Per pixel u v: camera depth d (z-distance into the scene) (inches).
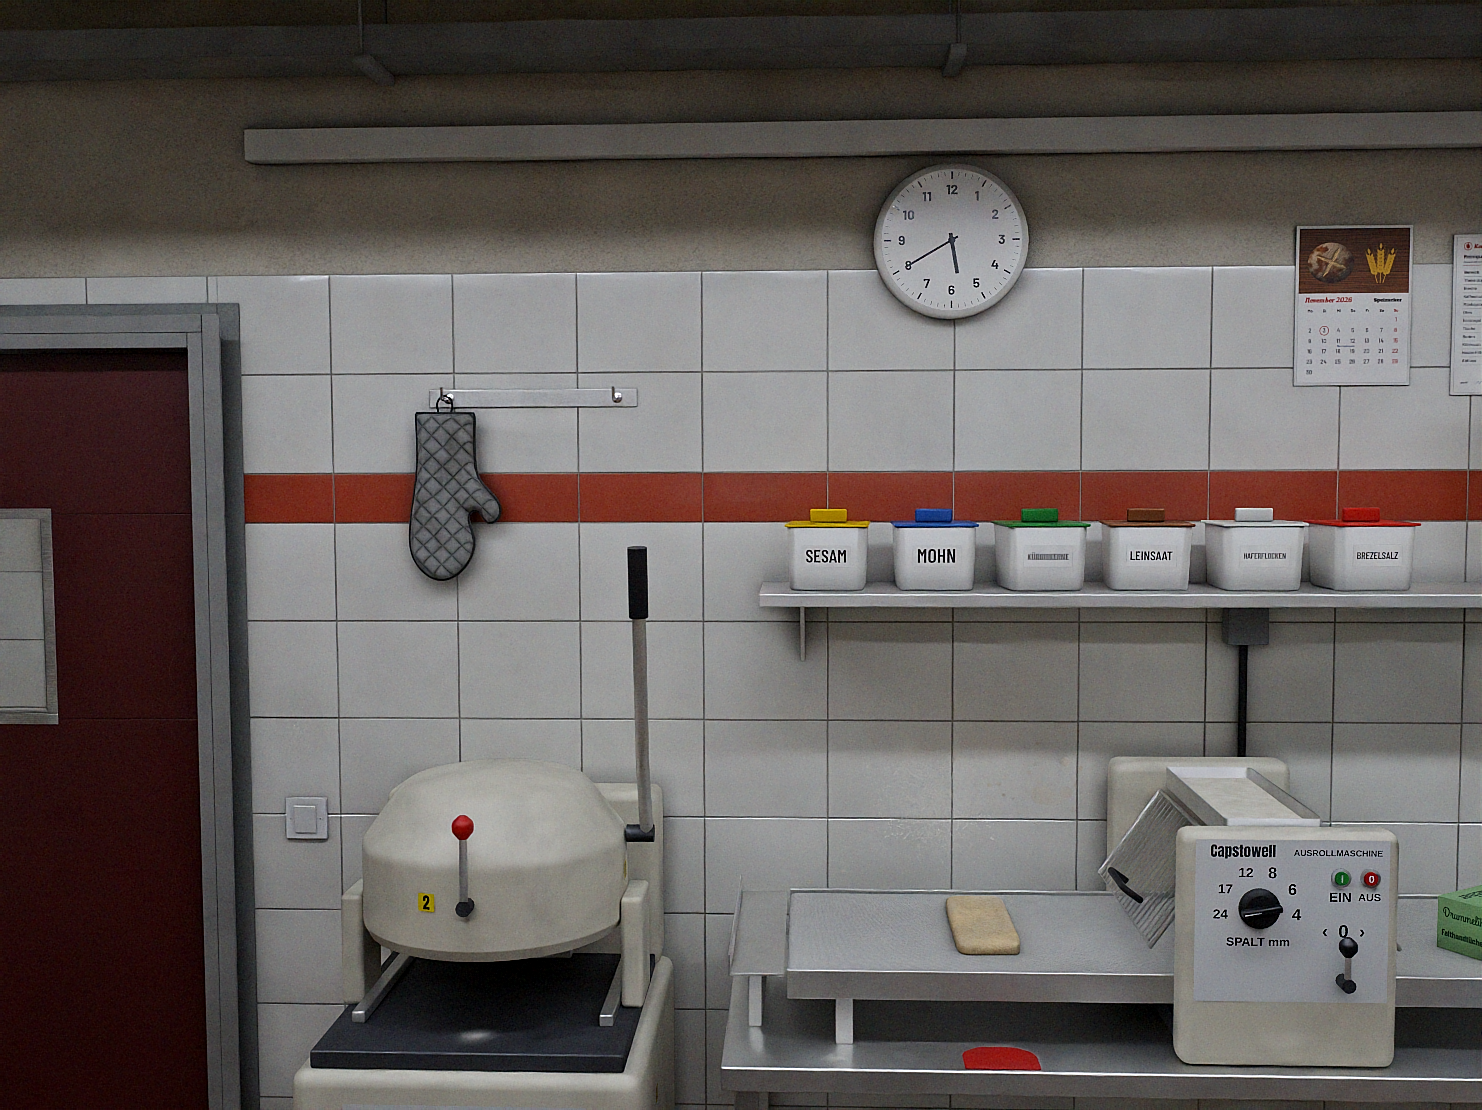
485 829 97.05
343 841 119.93
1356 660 115.09
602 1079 94.61
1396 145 111.23
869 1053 95.03
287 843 120.16
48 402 117.97
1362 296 113.11
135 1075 121.27
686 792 118.31
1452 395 113.44
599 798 104.19
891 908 109.22
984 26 105.85
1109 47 107.03
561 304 116.27
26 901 120.75
